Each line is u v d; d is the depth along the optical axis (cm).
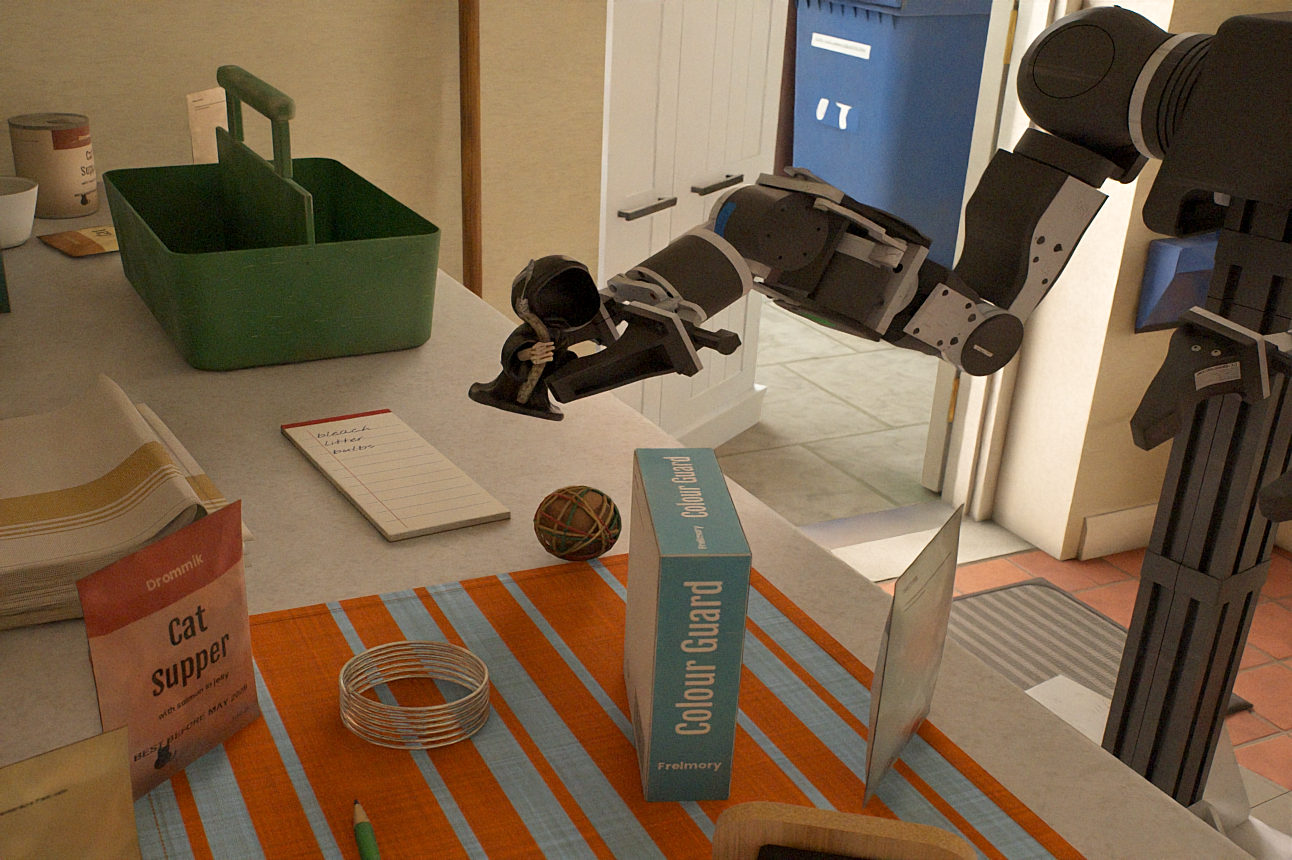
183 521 77.9
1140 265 244.9
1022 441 272.4
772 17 281.8
